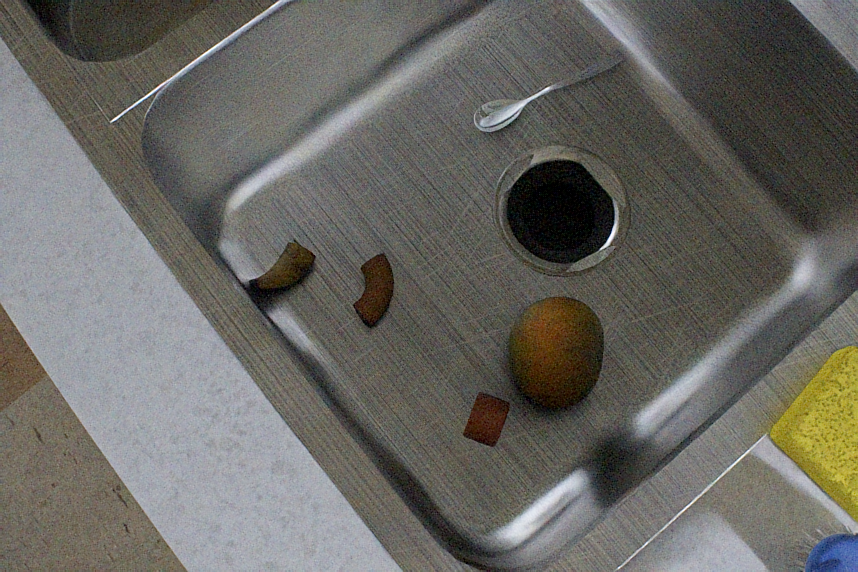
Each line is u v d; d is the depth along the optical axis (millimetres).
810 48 614
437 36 787
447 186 776
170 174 634
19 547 1396
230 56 609
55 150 579
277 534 524
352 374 736
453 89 796
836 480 506
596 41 806
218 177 731
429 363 740
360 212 770
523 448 725
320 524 526
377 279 734
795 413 515
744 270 760
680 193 776
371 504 526
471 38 803
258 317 552
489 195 774
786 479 533
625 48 799
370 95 784
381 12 698
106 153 575
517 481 718
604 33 804
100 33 781
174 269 557
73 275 559
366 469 530
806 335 552
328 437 534
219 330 549
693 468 531
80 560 1393
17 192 572
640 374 739
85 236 565
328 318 748
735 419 538
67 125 580
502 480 719
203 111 641
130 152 575
